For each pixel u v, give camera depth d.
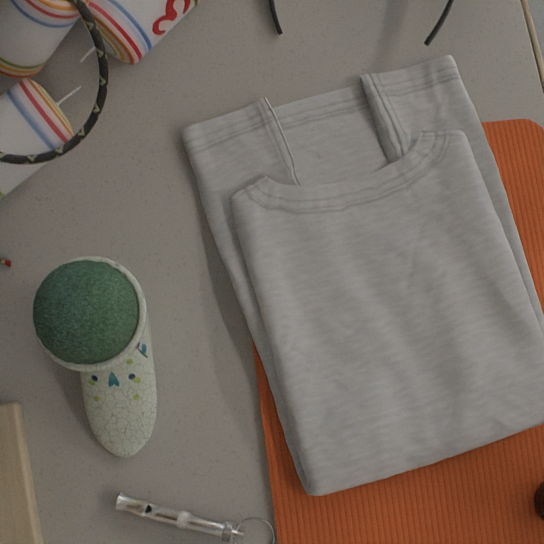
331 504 0.430
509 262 0.438
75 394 0.444
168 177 0.466
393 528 0.428
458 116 0.462
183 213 0.462
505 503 0.431
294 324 0.434
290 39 0.481
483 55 0.480
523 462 0.435
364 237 0.447
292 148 0.462
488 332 0.435
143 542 0.430
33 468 0.436
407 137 0.459
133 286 0.374
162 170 0.466
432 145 0.455
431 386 0.431
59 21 0.417
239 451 0.439
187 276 0.456
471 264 0.442
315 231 0.448
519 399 0.425
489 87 0.477
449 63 0.467
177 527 0.422
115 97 0.474
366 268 0.444
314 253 0.445
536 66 0.480
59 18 0.415
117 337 0.354
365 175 0.459
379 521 0.429
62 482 0.435
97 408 0.427
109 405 0.425
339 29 0.483
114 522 0.432
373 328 0.437
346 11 0.485
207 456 0.438
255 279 0.436
